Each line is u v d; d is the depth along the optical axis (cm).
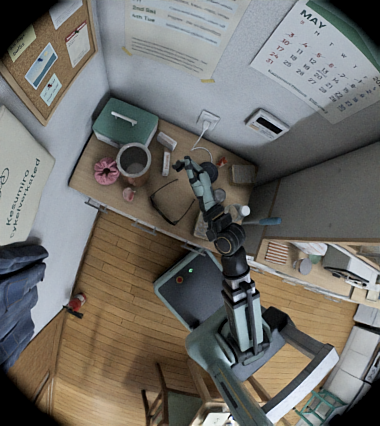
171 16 39.0
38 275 67.1
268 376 188.3
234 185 98.8
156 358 167.0
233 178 93.7
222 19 36.3
